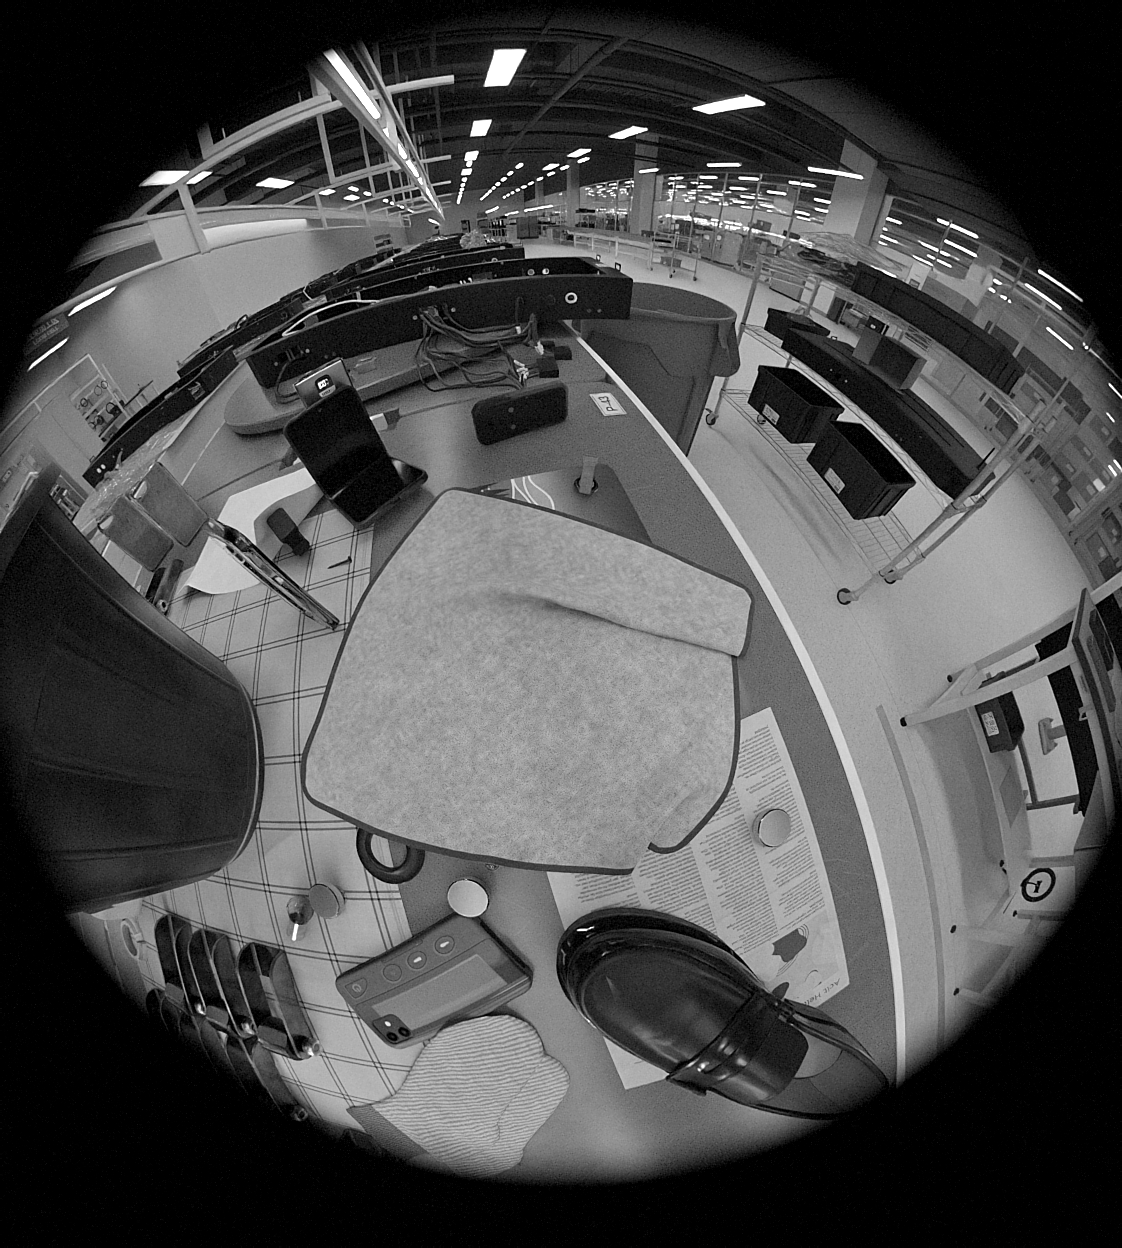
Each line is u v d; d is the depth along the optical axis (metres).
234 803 0.159
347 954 0.141
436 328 0.517
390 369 0.486
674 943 0.134
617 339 0.979
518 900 0.180
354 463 0.368
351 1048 0.085
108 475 0.600
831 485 1.159
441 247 2.065
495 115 2.465
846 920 0.144
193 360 1.077
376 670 0.263
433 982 0.132
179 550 0.348
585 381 0.508
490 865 0.184
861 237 2.837
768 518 1.415
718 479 1.537
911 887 0.577
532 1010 0.131
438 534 0.334
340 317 0.468
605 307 0.564
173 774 0.109
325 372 0.292
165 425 0.692
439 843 0.195
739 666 0.266
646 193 7.473
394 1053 0.092
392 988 0.125
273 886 0.160
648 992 0.110
